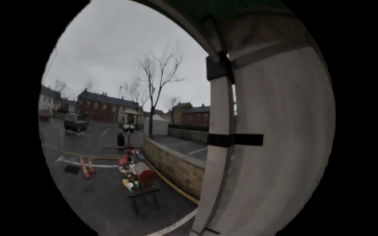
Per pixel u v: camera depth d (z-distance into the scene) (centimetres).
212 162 14.3
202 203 13.1
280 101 10.0
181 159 185.7
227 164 13.4
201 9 17.2
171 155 217.2
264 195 7.6
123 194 99.6
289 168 6.0
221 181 12.2
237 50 16.2
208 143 15.4
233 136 14.6
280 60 8.3
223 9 14.7
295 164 5.0
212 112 16.0
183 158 187.0
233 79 16.3
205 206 12.3
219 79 15.6
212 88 16.6
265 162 10.5
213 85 16.5
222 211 11.8
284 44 5.2
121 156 283.9
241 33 14.5
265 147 11.2
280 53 7.4
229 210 10.9
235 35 16.0
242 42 14.8
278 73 9.6
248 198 9.8
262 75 12.6
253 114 13.7
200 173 147.5
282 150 8.5
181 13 6.7
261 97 12.8
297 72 5.5
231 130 14.2
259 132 12.6
